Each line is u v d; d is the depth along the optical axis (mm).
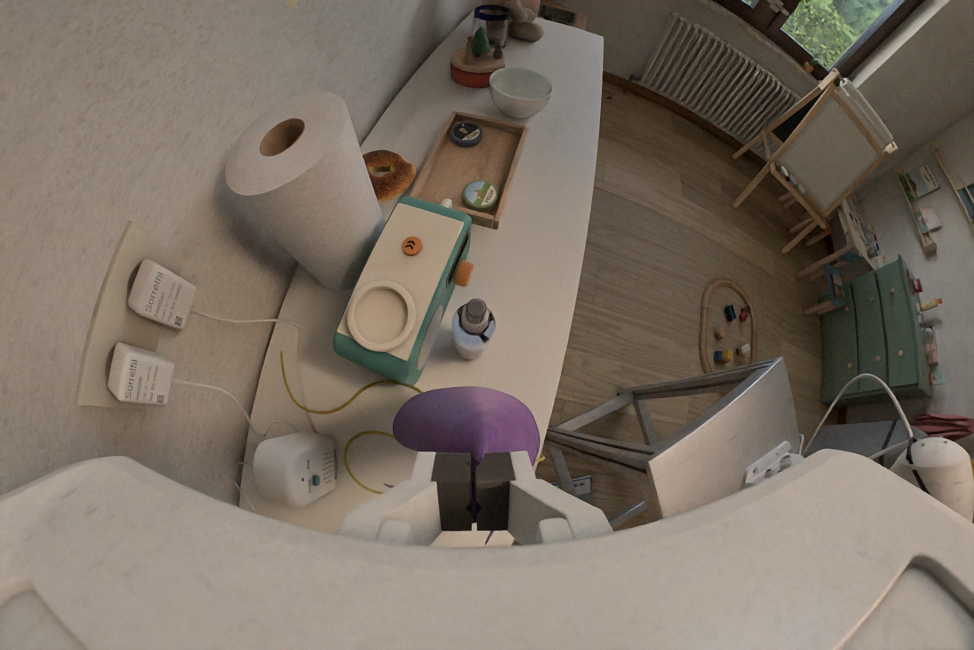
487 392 189
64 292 77
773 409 426
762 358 1305
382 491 358
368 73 409
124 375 124
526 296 434
